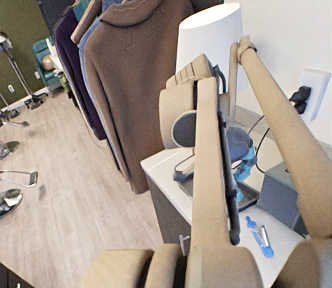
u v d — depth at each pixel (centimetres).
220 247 11.8
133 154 119.4
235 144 42.5
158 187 94.7
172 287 10.3
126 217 214.4
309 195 8.8
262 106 16.0
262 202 64.8
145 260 12.4
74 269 195.7
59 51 148.9
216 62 62.2
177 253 12.4
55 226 238.5
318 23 56.5
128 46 88.3
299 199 9.6
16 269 217.6
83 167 293.0
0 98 539.0
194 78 36.2
